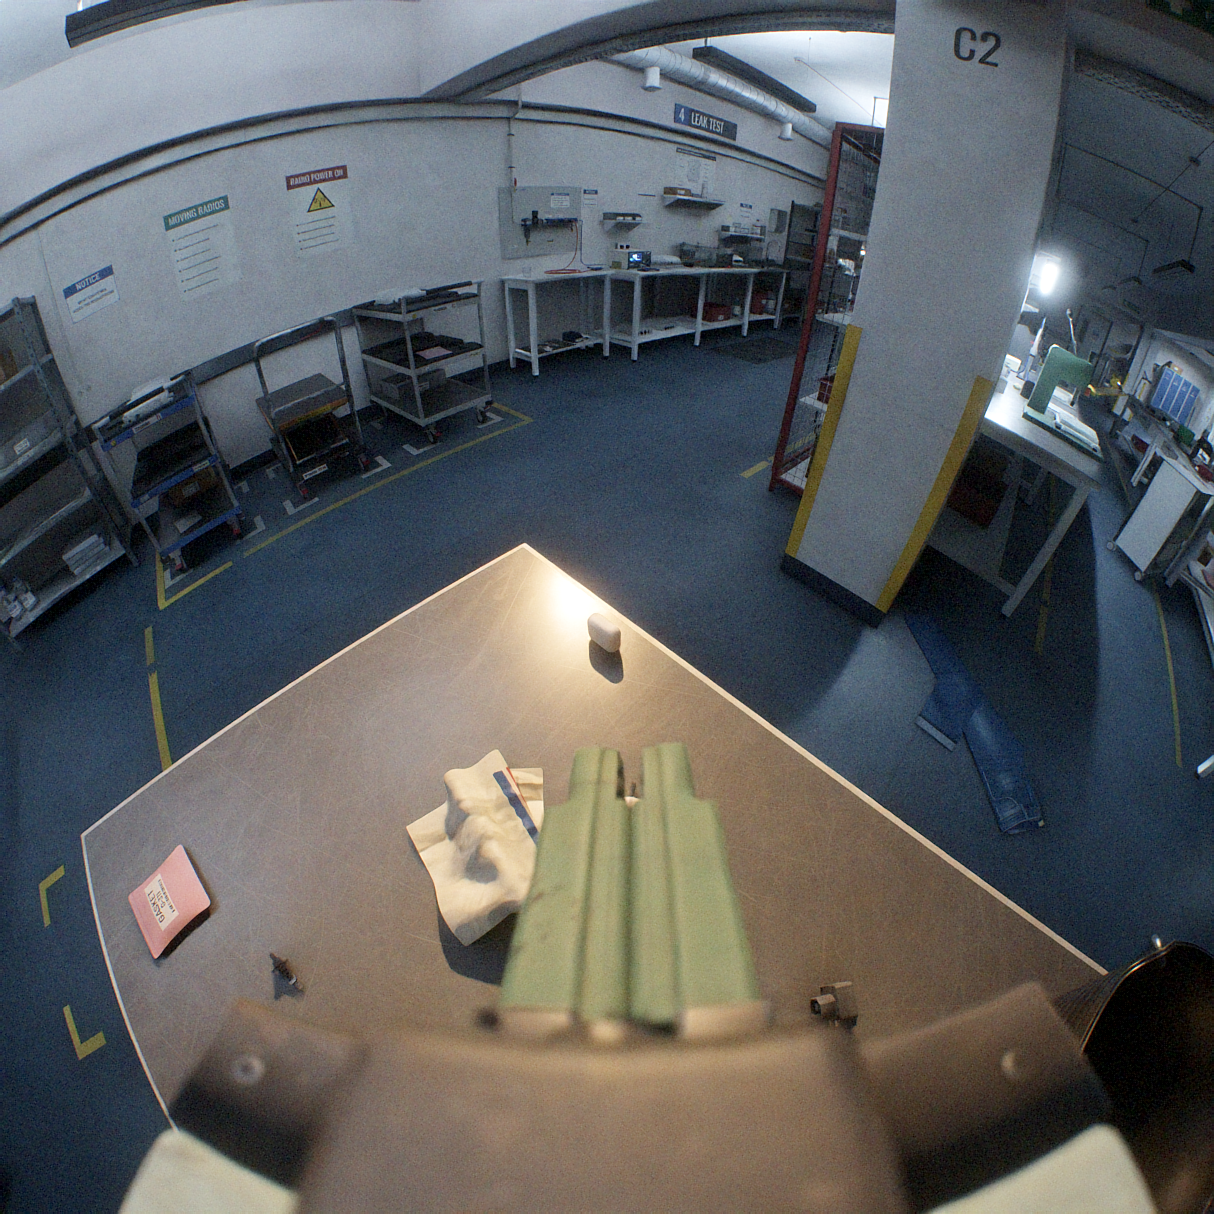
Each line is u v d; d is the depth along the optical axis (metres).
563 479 2.554
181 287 1.681
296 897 0.392
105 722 1.310
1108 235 3.251
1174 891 0.859
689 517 2.337
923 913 0.398
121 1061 0.485
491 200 2.789
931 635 1.825
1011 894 1.049
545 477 2.566
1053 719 1.504
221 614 1.788
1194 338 3.013
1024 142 0.566
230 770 0.483
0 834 0.788
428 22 1.340
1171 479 1.816
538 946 0.057
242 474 2.675
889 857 0.449
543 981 0.051
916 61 0.590
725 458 2.792
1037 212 0.675
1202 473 2.015
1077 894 0.990
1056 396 2.212
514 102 2.244
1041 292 3.675
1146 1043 0.149
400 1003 0.335
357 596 1.896
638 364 4.032
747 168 4.177
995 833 1.205
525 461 2.692
